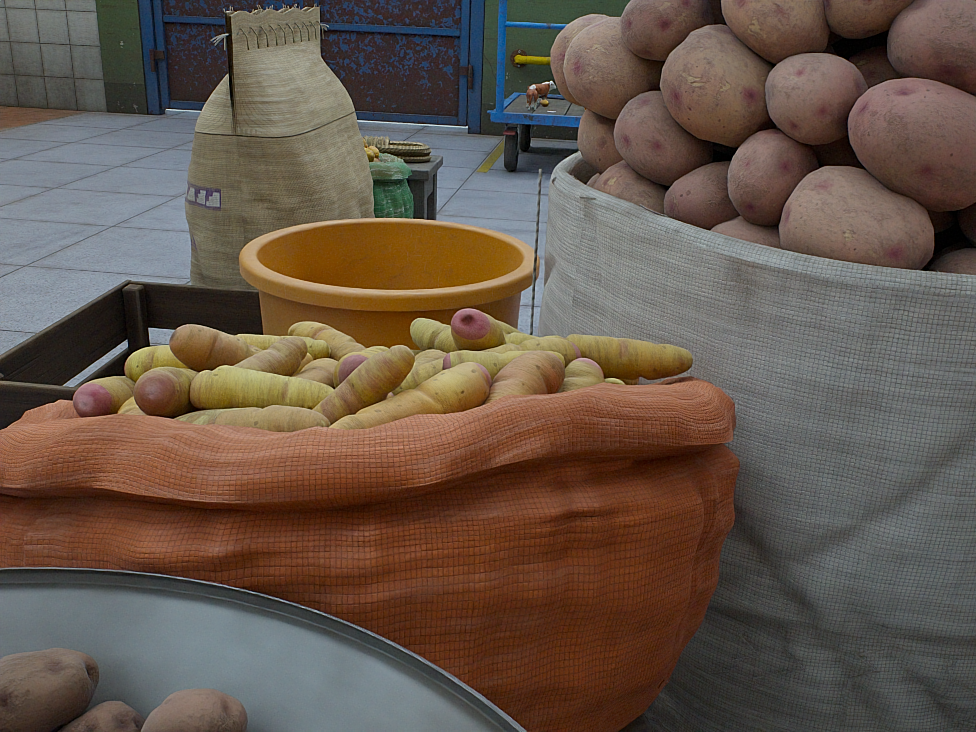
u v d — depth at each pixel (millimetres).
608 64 748
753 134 665
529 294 2151
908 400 590
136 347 1433
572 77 776
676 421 410
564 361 504
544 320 835
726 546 683
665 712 775
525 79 4281
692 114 673
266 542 365
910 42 598
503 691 413
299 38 1618
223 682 340
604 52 751
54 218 2628
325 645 338
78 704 316
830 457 620
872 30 631
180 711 302
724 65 656
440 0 4242
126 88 4544
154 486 361
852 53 709
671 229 656
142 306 1419
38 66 4564
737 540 678
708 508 466
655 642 457
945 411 588
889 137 572
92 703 341
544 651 419
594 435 390
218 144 1407
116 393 517
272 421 430
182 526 370
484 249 1133
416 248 1173
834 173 610
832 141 635
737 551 680
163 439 364
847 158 660
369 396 445
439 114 4421
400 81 4391
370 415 428
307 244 1121
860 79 622
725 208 686
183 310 1430
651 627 446
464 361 492
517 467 385
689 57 668
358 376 445
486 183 3329
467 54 4291
